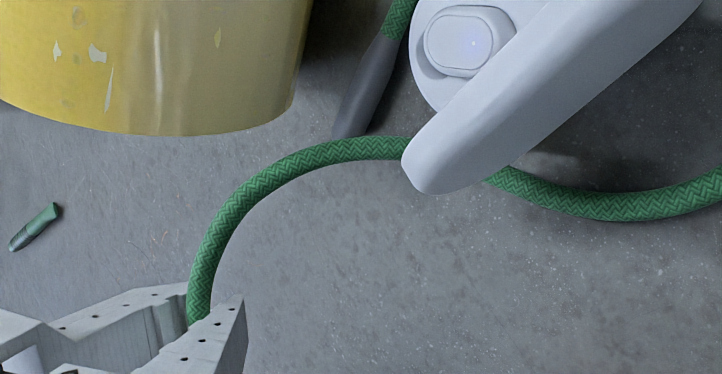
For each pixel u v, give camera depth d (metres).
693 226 0.142
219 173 0.280
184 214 0.310
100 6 0.145
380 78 0.191
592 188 0.158
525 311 0.180
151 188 0.331
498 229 0.181
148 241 0.346
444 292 0.200
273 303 0.270
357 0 0.203
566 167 0.162
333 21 0.212
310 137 0.232
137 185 0.342
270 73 0.180
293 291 0.258
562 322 0.172
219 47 0.161
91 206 0.397
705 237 0.140
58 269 0.471
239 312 0.171
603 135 0.153
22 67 0.155
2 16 0.152
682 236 0.144
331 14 0.212
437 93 0.159
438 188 0.133
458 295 0.196
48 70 0.154
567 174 0.162
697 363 0.146
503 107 0.109
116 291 0.394
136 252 0.360
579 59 0.103
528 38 0.102
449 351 0.203
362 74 0.193
